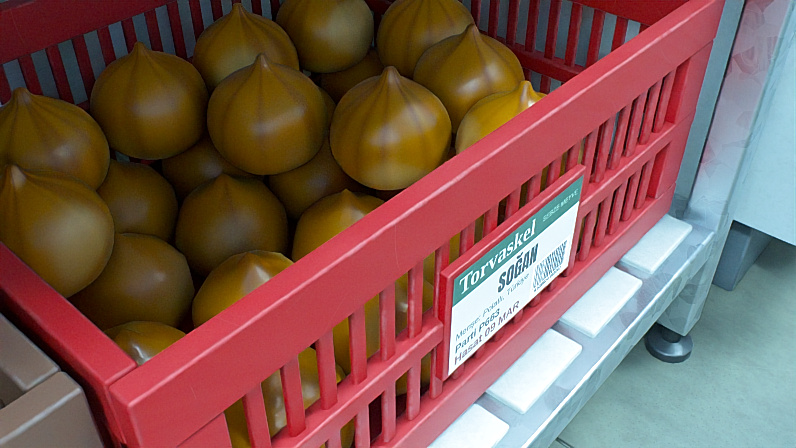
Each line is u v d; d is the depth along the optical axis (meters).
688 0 0.458
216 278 0.416
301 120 0.447
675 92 0.471
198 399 0.241
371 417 0.411
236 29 0.500
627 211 0.495
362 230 0.280
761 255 0.735
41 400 0.221
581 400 0.451
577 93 0.357
